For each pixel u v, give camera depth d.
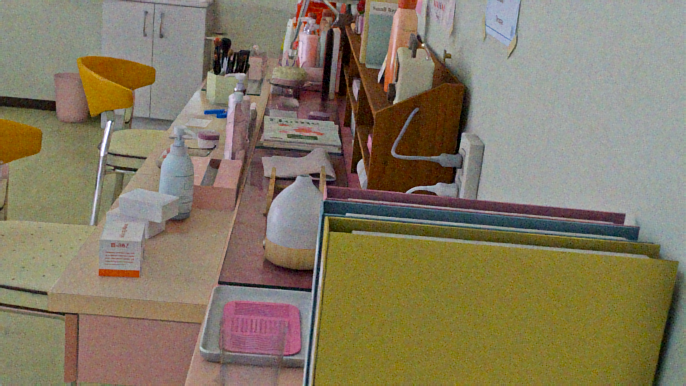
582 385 0.617
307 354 0.644
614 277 0.595
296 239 1.290
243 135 1.868
